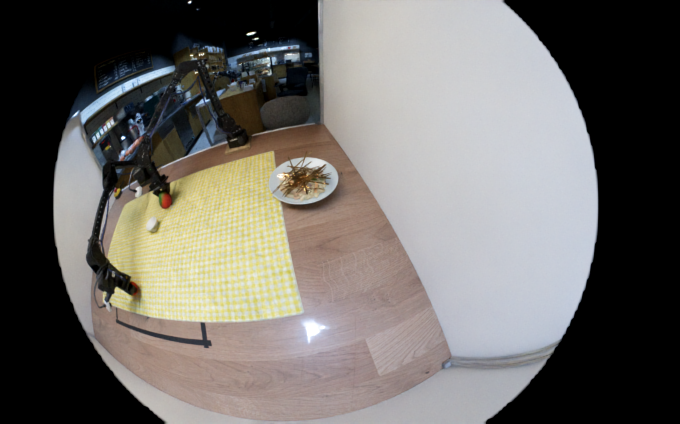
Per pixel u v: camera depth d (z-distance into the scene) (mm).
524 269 110
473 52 101
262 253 462
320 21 479
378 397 196
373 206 573
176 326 277
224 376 215
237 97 1659
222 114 657
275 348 296
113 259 342
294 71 2668
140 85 953
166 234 482
